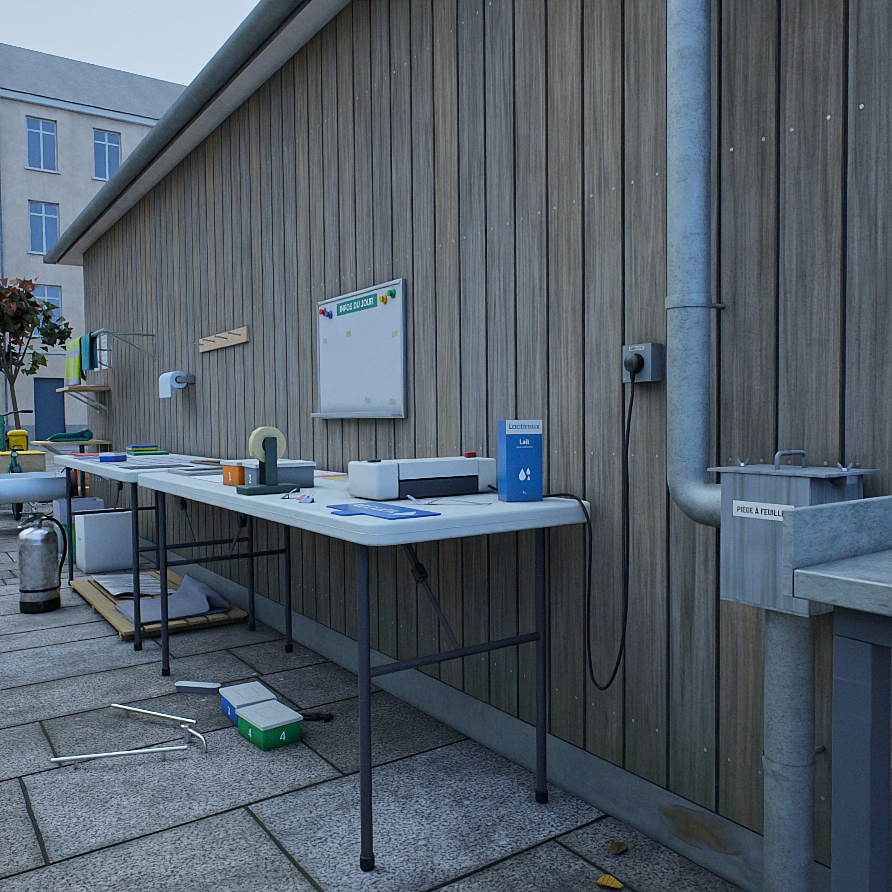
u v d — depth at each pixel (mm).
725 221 1530
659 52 1649
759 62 1460
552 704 1987
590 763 1884
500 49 2078
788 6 1410
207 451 4187
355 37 2722
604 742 1841
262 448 2073
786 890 1312
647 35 1674
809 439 1402
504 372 2105
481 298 2178
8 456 7689
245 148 3603
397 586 2600
